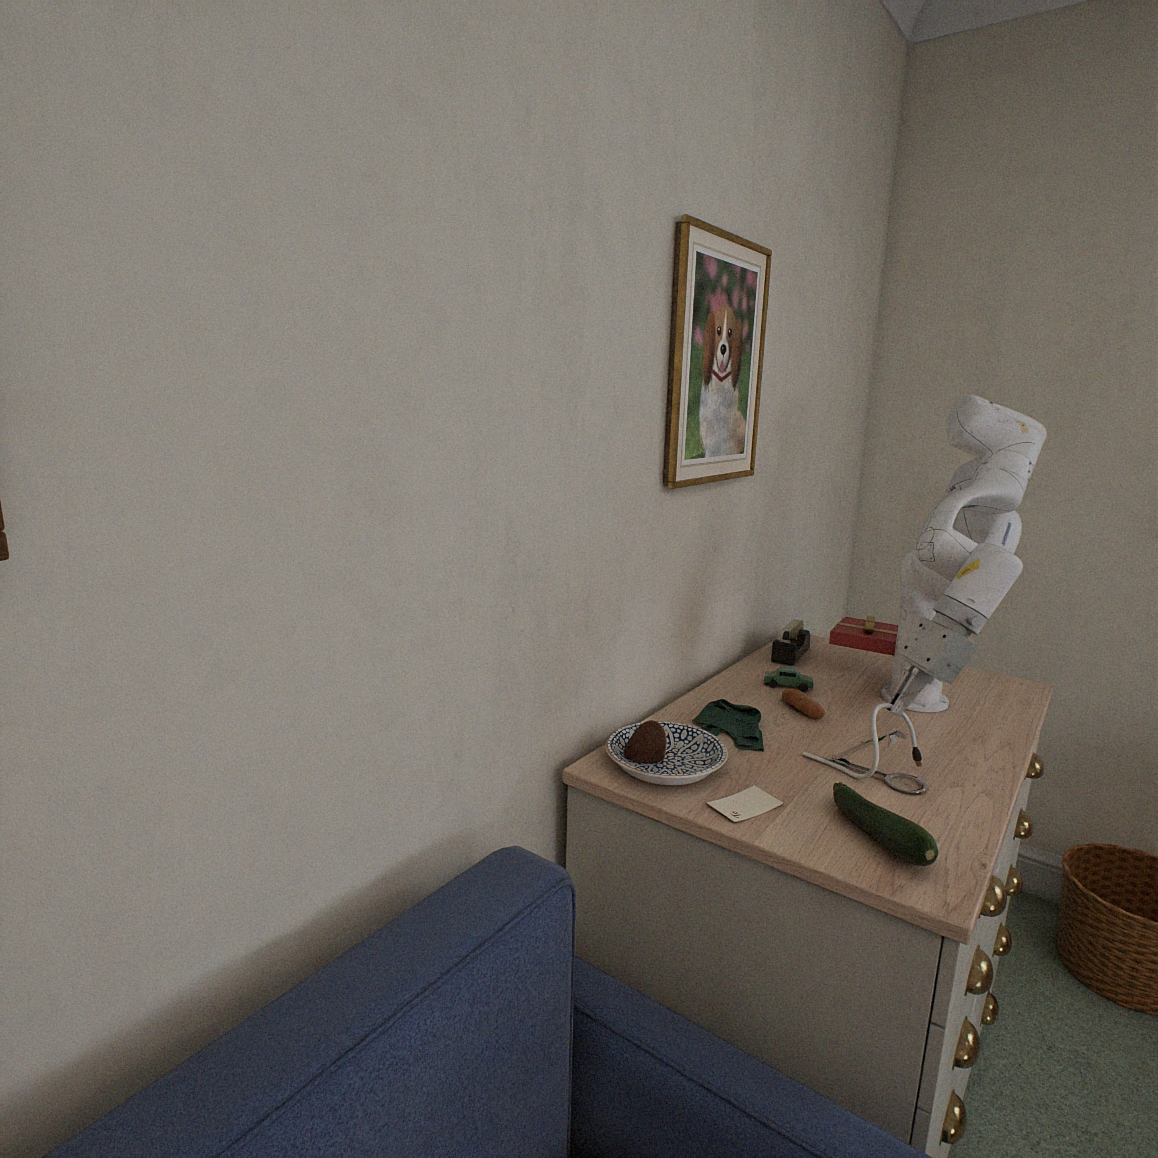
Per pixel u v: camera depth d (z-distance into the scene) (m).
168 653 0.689
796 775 1.203
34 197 0.556
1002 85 1.955
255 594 0.750
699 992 1.128
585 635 1.240
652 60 1.139
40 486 0.588
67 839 0.644
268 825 0.805
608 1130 1.029
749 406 1.565
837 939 0.974
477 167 0.894
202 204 0.651
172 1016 0.750
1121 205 1.853
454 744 1.023
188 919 0.747
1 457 0.564
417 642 0.938
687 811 1.090
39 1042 0.652
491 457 0.992
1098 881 2.055
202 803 0.739
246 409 0.712
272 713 0.787
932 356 2.164
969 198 2.042
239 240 0.682
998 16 1.929
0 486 0.567
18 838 0.614
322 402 0.776
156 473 0.656
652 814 1.110
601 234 1.106
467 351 0.928
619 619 1.318
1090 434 1.972
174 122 0.623
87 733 0.644
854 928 0.957
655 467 1.335
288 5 0.684
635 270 1.190
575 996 1.063
